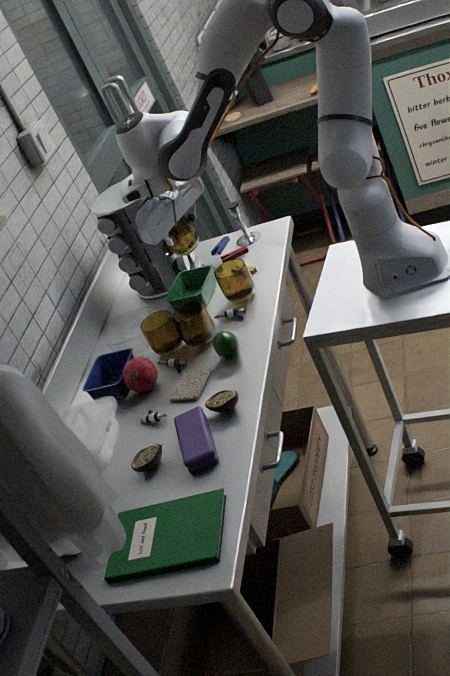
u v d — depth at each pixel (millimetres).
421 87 3178
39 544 1098
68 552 1196
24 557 1097
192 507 1458
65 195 2191
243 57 1604
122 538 1162
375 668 2028
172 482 1557
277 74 3534
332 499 2255
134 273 2146
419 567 2227
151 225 1847
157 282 2197
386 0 3095
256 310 1918
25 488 1074
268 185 3567
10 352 1794
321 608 1713
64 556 1508
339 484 2289
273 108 3330
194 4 3761
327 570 1787
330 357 2433
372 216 1767
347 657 2089
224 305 1993
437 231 1977
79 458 1046
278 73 3530
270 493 1643
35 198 2041
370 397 2872
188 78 3405
